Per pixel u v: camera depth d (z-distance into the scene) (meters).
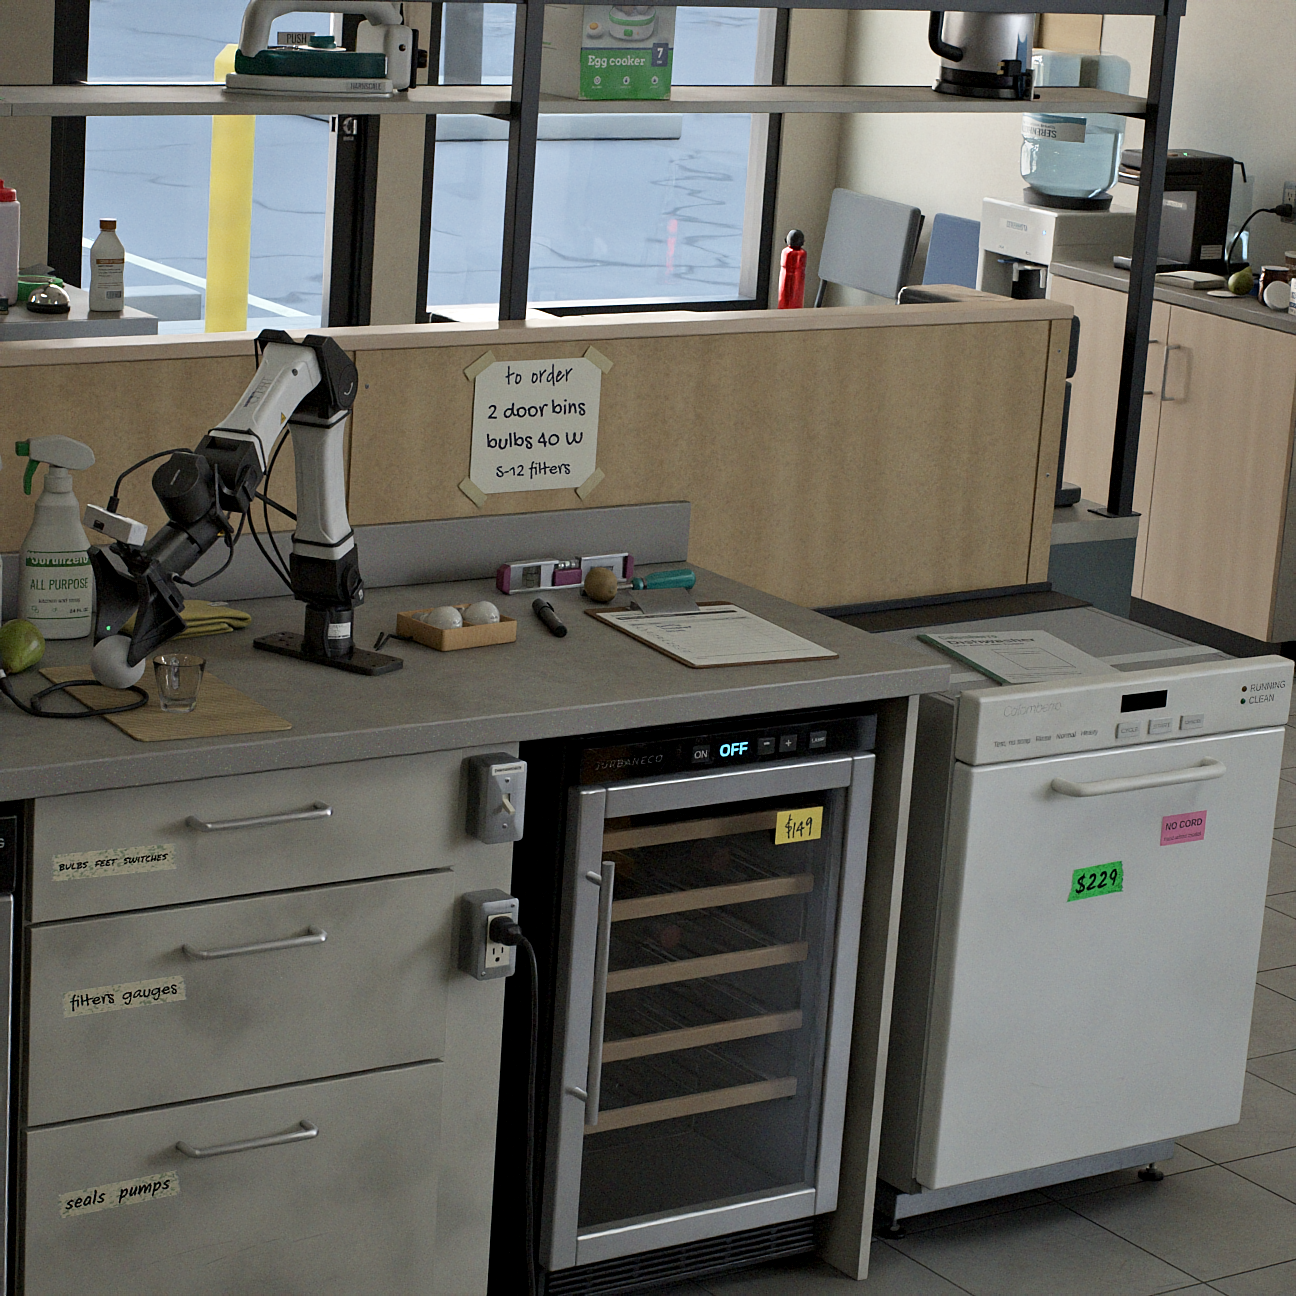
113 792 4.238
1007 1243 5.302
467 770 4.540
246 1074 4.441
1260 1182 5.595
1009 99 5.697
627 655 4.818
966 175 10.207
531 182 5.176
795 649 4.892
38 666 4.562
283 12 5.025
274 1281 4.541
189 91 5.004
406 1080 4.580
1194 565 8.877
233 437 4.349
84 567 4.684
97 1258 4.383
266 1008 4.434
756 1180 5.169
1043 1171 5.418
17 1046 4.277
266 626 4.837
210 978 4.377
